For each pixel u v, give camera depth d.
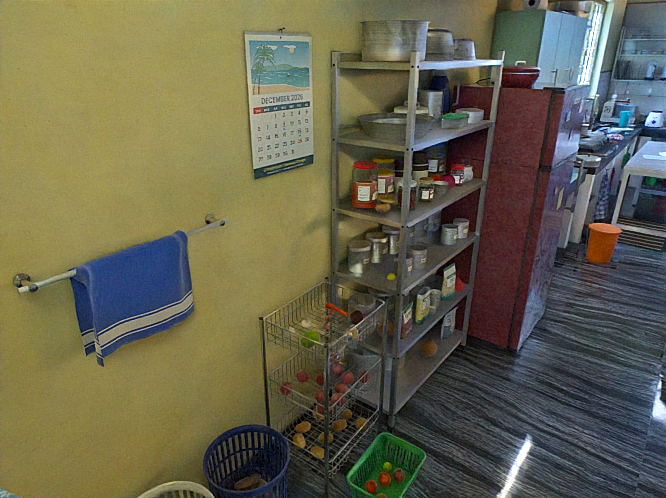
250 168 1.698
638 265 4.199
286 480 1.746
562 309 3.487
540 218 2.591
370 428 2.390
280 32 1.644
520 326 2.864
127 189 1.342
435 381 2.730
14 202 1.122
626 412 2.494
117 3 1.199
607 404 2.551
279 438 1.831
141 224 1.404
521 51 3.068
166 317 1.443
